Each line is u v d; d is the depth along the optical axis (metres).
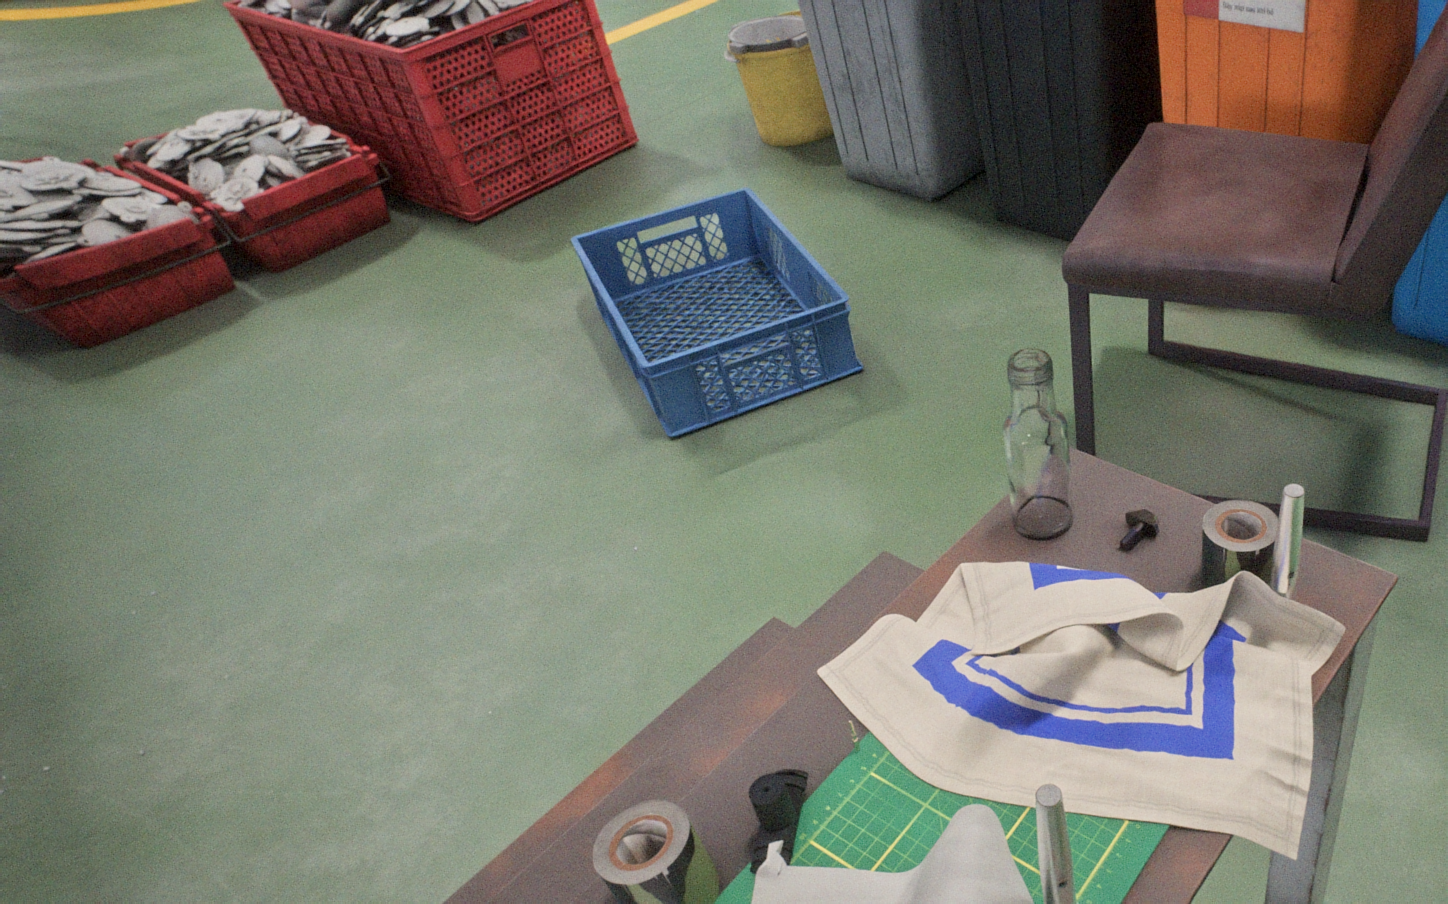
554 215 2.867
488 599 1.798
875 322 2.366
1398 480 1.861
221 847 1.472
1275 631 0.680
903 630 0.693
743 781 0.632
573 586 1.807
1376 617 0.730
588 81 3.041
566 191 2.974
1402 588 1.675
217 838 1.484
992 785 0.613
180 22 4.390
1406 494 1.833
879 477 1.965
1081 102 2.303
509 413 2.197
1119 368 2.171
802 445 2.052
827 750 0.643
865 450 2.027
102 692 1.703
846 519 1.884
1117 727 0.638
